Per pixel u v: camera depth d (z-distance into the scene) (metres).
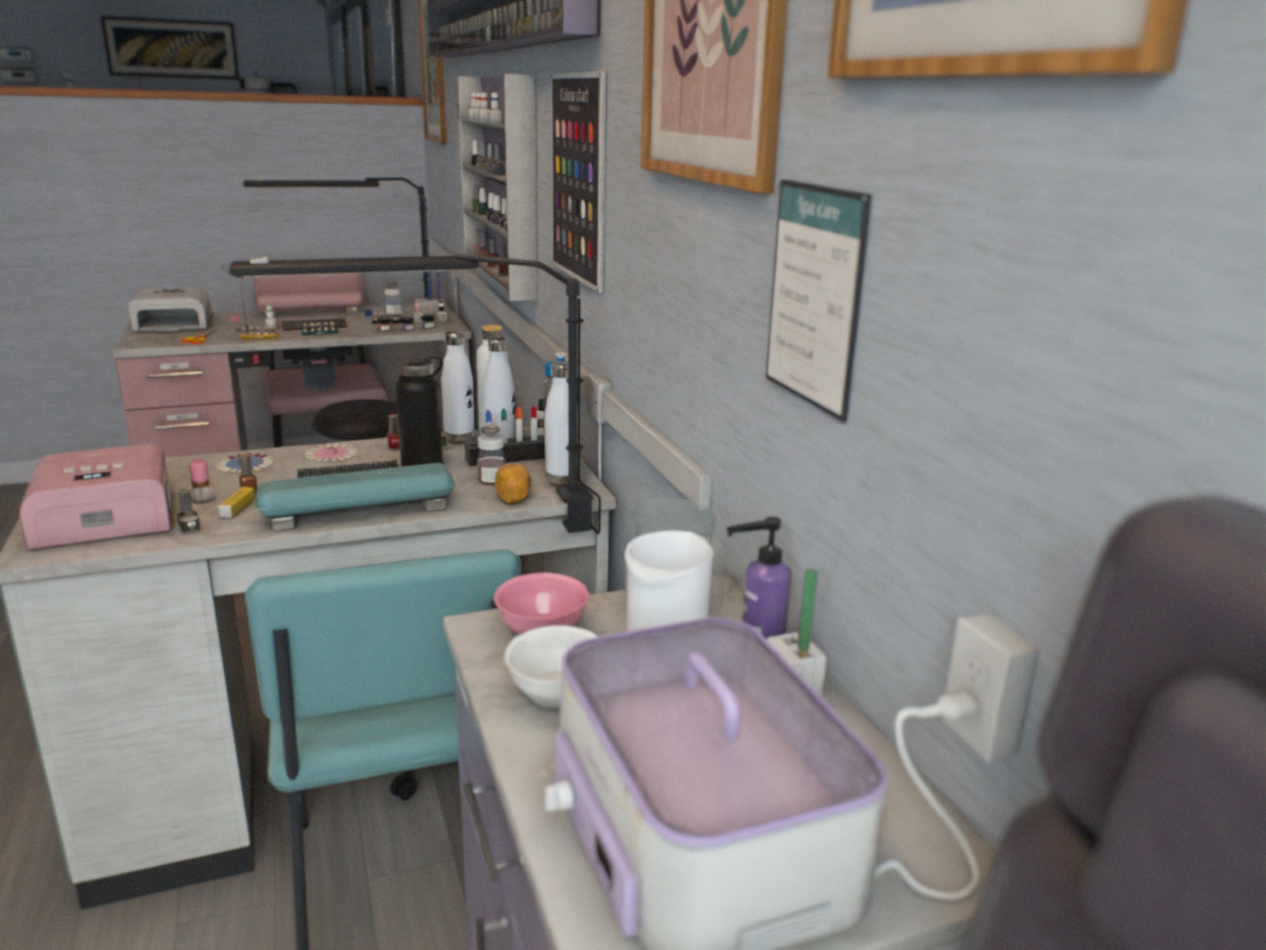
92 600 1.694
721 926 0.803
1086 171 0.783
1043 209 0.831
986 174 0.893
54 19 7.879
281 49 8.518
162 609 1.743
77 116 3.542
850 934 0.868
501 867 1.037
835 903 0.848
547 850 0.954
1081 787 0.604
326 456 2.129
